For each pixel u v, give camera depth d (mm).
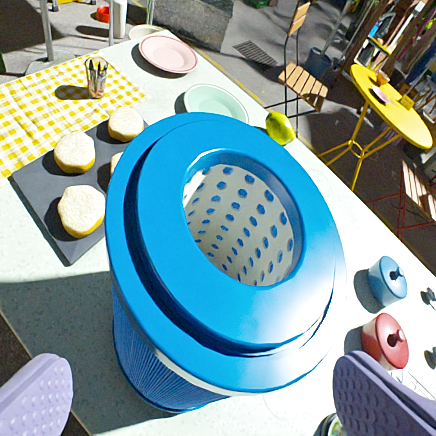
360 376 79
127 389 285
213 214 241
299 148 674
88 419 255
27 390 66
